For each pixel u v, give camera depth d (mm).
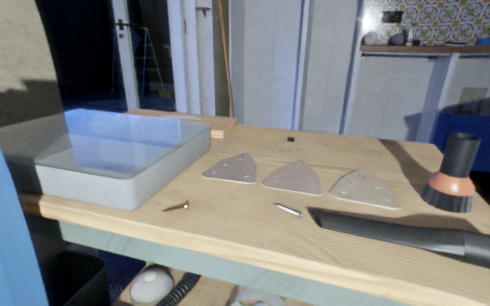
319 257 298
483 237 286
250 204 388
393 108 2471
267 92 2735
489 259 279
